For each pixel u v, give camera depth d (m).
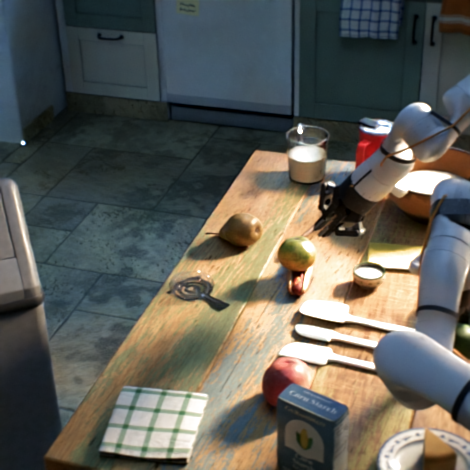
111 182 4.118
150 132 4.539
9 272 2.267
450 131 1.689
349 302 1.983
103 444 1.622
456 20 3.879
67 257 3.614
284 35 4.222
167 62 4.464
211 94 4.475
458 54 4.034
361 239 2.193
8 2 4.185
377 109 4.263
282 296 2.008
